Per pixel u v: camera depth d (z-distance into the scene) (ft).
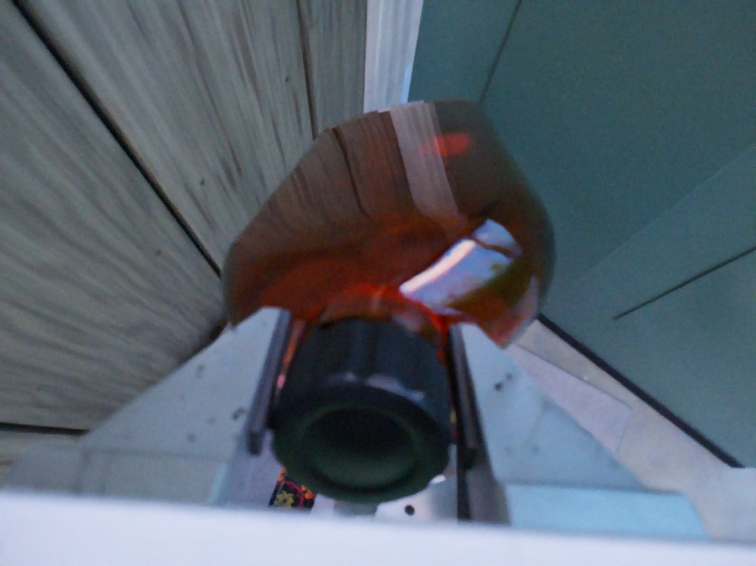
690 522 0.218
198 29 1.083
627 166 2.062
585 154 2.167
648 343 2.940
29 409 1.212
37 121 0.841
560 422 0.272
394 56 2.171
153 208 1.262
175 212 1.428
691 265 2.256
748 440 3.022
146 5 0.925
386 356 0.268
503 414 0.274
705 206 1.967
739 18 1.398
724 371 2.652
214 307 1.940
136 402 0.257
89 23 0.837
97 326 1.298
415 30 4.602
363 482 0.285
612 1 1.600
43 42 0.846
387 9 1.825
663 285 2.487
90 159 0.991
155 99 1.072
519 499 0.220
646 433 3.488
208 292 1.819
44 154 0.887
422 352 0.287
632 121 1.885
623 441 3.464
